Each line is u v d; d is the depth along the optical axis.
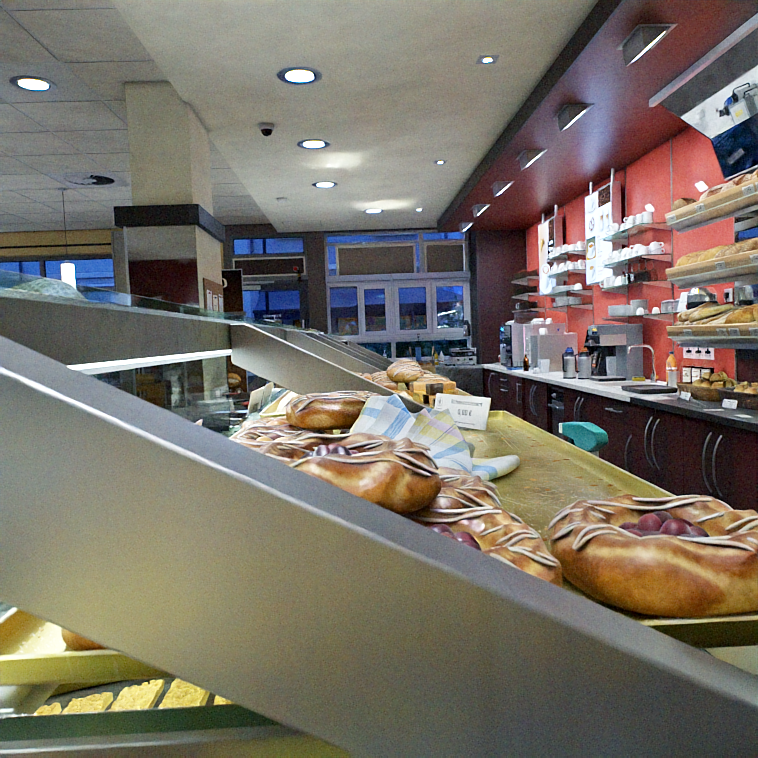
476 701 0.197
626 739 0.200
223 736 0.239
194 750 0.238
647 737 0.200
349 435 0.423
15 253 9.410
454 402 0.906
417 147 5.488
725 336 3.558
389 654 0.195
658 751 0.200
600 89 3.955
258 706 0.195
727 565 0.286
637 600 0.289
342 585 0.193
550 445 0.726
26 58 3.825
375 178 6.507
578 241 7.172
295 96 4.230
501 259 9.290
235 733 0.240
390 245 9.625
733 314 3.573
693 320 3.937
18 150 5.576
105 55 3.825
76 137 5.292
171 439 0.194
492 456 0.685
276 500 0.191
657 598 0.287
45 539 0.189
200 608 0.192
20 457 0.187
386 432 0.626
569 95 4.036
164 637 0.192
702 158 4.609
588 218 6.465
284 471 0.218
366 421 0.647
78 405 0.188
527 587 0.214
